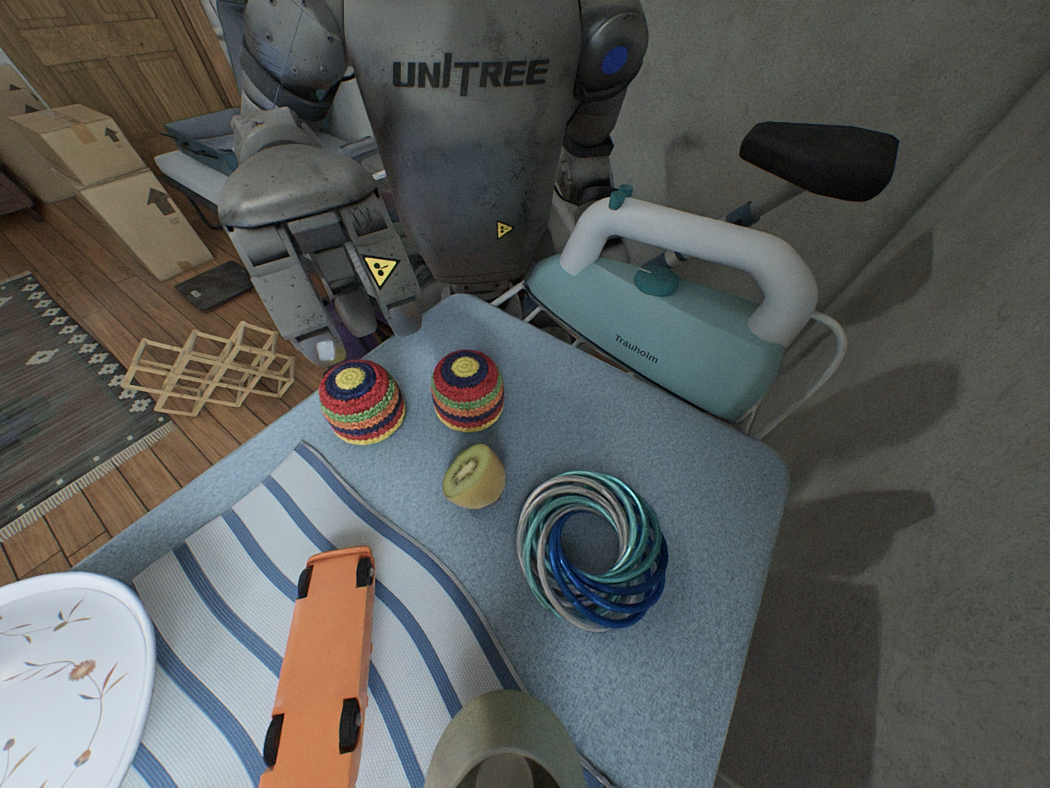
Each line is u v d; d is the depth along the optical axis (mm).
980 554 321
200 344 1558
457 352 285
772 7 859
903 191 918
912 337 614
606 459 287
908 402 528
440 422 306
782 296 268
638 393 329
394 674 202
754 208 746
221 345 1557
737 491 273
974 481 365
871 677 351
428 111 321
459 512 259
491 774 167
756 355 289
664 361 331
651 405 321
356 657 179
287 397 1391
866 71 836
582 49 343
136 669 158
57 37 1985
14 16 1868
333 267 257
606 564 239
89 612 168
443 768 139
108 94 2212
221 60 2547
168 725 187
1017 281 463
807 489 655
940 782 261
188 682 198
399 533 248
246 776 177
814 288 263
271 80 312
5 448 1233
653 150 1192
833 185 581
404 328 258
